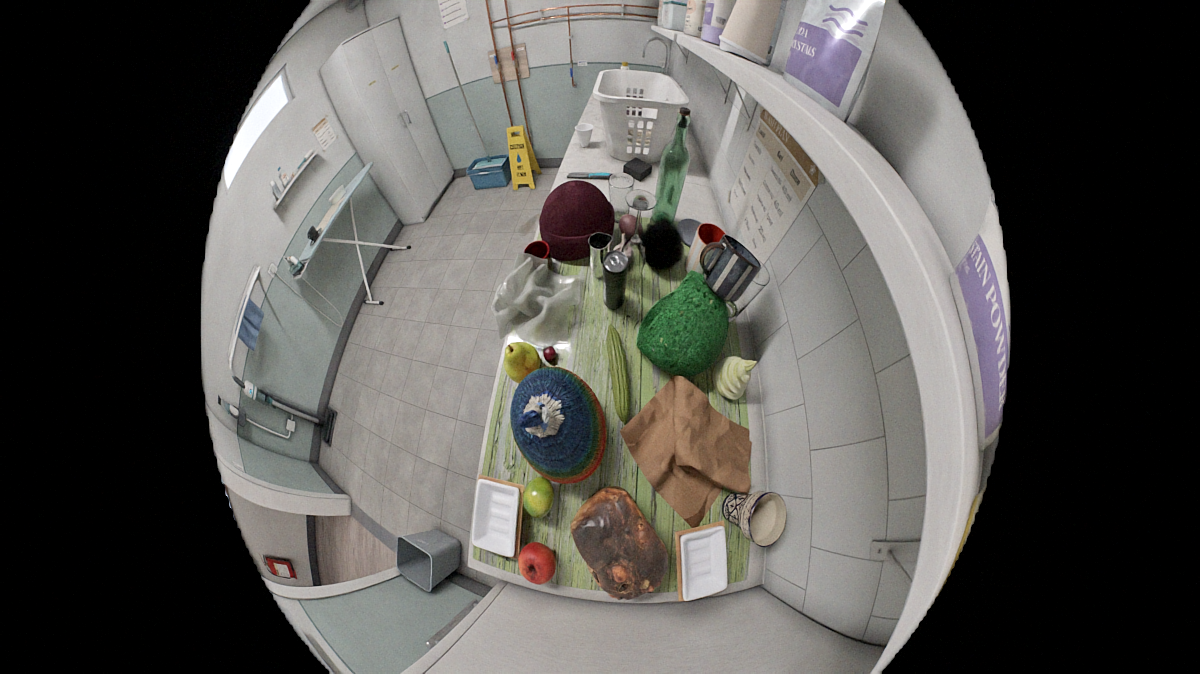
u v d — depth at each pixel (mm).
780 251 399
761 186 449
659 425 423
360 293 1617
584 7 1060
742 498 308
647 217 670
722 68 195
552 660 148
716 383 439
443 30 1009
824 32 81
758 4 138
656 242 518
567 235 530
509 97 1707
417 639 307
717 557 289
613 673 136
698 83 812
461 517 1022
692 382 460
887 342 157
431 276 1754
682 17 525
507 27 1146
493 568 305
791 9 172
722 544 290
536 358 433
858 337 208
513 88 1635
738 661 120
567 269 582
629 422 407
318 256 1053
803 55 127
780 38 250
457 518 1016
